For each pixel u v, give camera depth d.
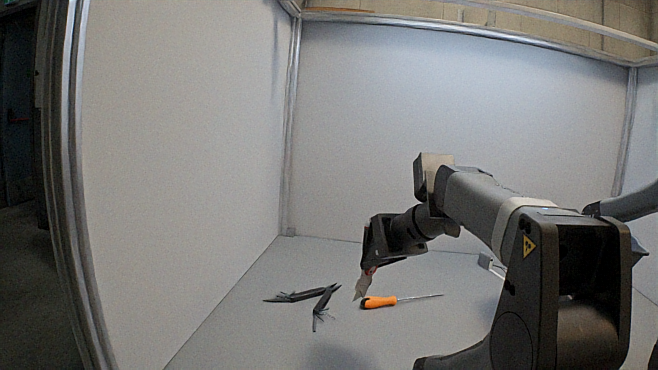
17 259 1.811
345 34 1.089
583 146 1.068
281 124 1.115
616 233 0.187
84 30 0.263
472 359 0.270
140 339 0.437
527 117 1.075
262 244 1.039
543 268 0.174
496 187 0.319
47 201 0.274
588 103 1.038
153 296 0.476
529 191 1.121
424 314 0.775
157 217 0.483
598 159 1.069
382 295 0.855
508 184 1.125
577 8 1.694
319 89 1.133
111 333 0.372
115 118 0.368
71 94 0.268
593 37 1.716
